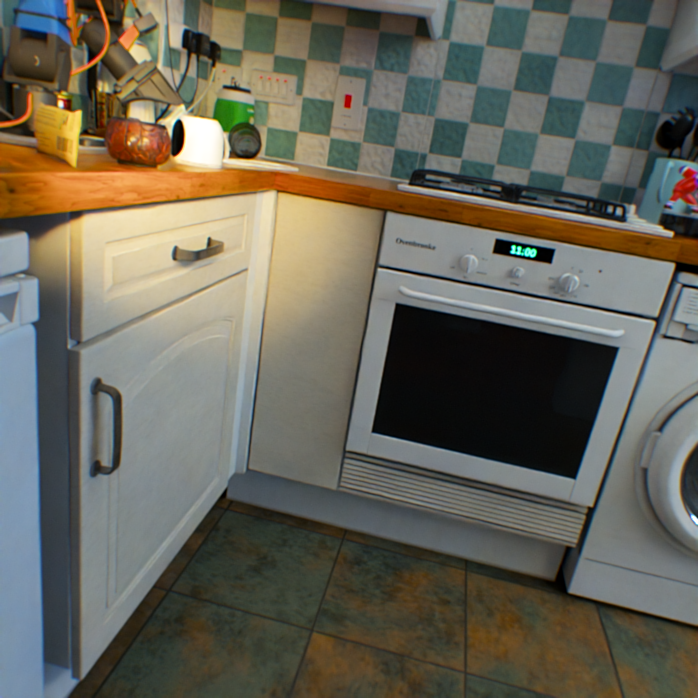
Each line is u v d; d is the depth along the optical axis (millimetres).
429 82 1713
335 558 1490
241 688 1100
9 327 605
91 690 1049
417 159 1783
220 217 1073
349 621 1297
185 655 1148
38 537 734
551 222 1191
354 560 1492
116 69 1153
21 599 725
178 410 1070
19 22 876
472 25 1648
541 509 1420
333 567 1457
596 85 1636
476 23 1645
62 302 719
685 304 1205
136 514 988
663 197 1530
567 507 1403
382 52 1712
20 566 709
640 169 1678
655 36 1576
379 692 1138
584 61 1624
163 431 1025
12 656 732
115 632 1005
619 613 1461
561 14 1602
